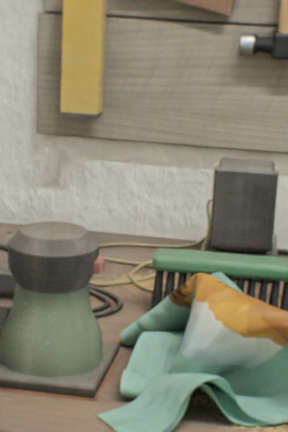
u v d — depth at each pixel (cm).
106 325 106.7
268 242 121.3
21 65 137.8
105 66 133.7
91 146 138.9
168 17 130.8
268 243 121.3
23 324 90.7
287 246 137.6
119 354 99.0
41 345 89.8
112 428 84.3
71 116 131.8
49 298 89.9
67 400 89.0
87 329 91.8
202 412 88.0
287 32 125.9
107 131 135.8
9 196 142.8
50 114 136.6
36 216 142.8
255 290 119.8
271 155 135.0
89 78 130.2
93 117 131.3
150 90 133.5
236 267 107.2
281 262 107.9
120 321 108.0
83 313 91.8
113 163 139.0
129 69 133.3
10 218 143.6
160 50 132.0
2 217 143.7
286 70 129.9
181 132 134.1
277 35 125.9
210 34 130.4
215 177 120.1
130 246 134.7
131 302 113.8
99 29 128.4
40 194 141.9
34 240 89.0
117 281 120.6
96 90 130.4
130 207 140.1
